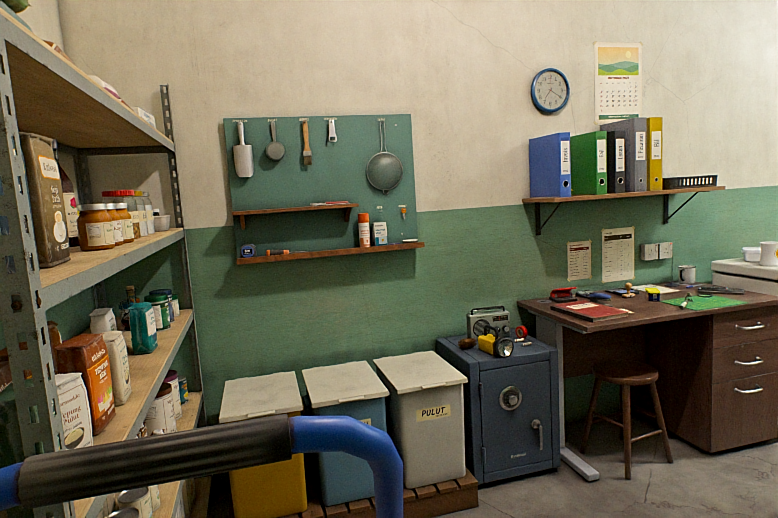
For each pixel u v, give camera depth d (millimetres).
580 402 2914
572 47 2669
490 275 2684
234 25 2237
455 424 2164
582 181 2564
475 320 2538
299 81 2333
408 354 2498
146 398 1248
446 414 2147
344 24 2358
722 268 2880
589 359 2707
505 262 2698
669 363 2637
